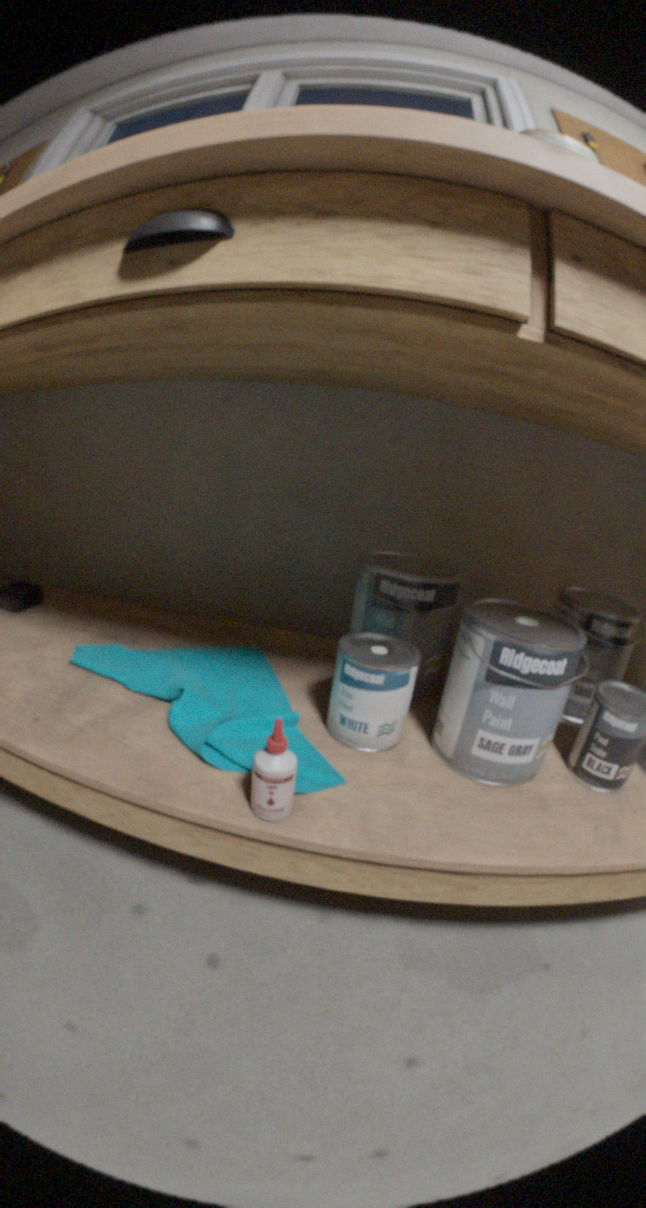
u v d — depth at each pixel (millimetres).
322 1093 295
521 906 599
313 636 934
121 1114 193
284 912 585
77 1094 198
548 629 535
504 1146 141
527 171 174
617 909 554
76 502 1013
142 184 243
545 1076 268
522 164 167
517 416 689
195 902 576
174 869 629
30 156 608
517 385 450
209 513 970
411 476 881
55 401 939
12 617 820
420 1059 345
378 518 918
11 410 963
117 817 490
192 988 432
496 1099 251
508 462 837
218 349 492
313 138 188
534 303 264
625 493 804
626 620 636
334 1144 205
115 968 430
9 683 602
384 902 618
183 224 247
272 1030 388
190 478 953
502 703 509
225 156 213
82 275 291
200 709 614
